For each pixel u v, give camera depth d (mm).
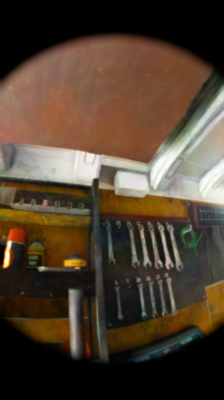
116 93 311
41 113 331
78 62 239
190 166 871
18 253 406
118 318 449
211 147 739
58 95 298
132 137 438
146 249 655
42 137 400
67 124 375
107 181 760
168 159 724
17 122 338
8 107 294
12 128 351
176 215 850
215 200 1056
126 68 259
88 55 228
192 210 880
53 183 623
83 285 389
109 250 577
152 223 742
